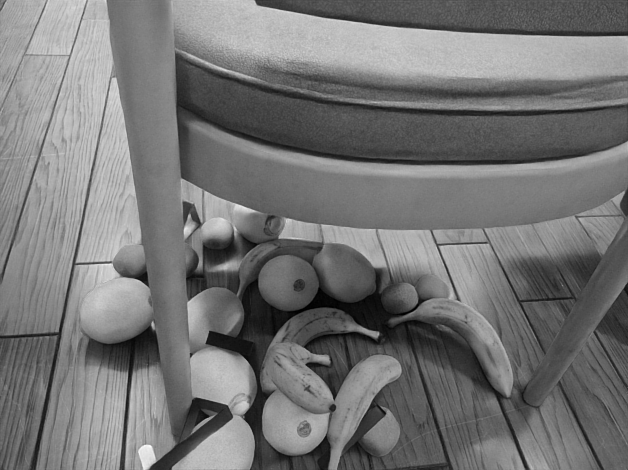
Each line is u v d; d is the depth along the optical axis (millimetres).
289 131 357
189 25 356
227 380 599
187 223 856
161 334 495
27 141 955
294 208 395
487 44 370
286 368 564
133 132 352
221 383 596
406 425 660
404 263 842
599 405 704
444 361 727
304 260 734
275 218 785
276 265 719
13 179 886
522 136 365
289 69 336
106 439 613
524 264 865
